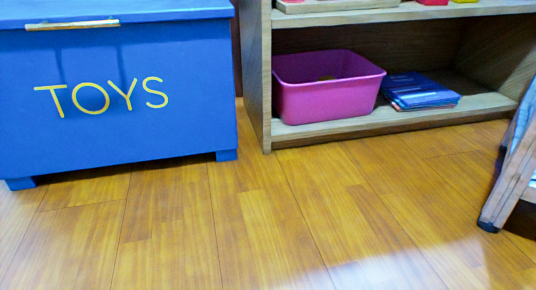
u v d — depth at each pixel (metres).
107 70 0.670
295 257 0.617
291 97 0.853
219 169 0.845
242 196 0.759
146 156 0.802
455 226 0.680
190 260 0.612
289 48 1.081
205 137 0.812
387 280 0.576
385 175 0.822
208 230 0.673
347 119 0.942
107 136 0.750
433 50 1.217
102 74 0.672
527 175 0.574
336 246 0.638
